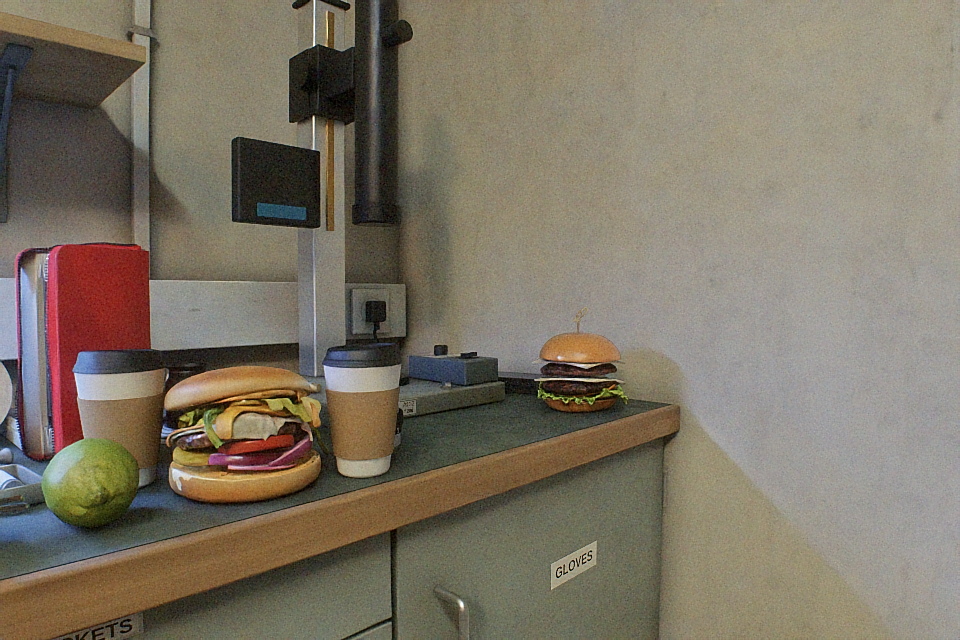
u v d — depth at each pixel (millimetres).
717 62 781
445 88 1144
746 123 758
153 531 378
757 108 748
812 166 706
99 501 358
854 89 670
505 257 1051
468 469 536
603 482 735
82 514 358
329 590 462
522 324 1029
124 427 445
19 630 300
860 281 674
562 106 957
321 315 919
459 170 1124
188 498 434
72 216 833
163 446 597
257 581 419
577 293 948
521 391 934
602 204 912
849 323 684
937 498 626
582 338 782
